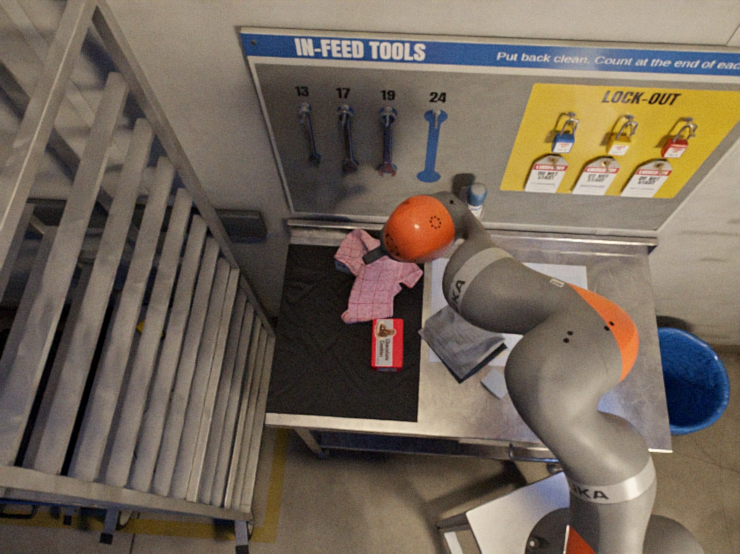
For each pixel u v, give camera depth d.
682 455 2.304
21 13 1.046
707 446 2.316
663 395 1.516
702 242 1.626
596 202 1.448
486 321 0.987
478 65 1.063
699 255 1.695
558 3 0.952
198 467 1.511
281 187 1.514
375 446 2.068
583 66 1.048
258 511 2.243
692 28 0.980
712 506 2.231
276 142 1.313
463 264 1.007
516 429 1.487
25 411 0.815
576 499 0.957
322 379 1.542
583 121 1.181
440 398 1.520
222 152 1.391
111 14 0.919
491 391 1.507
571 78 1.077
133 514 2.245
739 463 2.290
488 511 1.400
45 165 1.496
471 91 1.125
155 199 1.230
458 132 1.238
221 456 1.846
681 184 1.355
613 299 1.620
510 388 0.886
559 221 1.542
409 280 1.644
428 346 1.574
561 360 0.843
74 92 1.229
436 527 2.213
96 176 0.960
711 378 2.023
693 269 1.778
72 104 1.268
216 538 2.208
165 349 1.361
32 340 0.852
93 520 2.239
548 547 1.286
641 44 1.009
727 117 1.143
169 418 1.423
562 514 1.355
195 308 1.533
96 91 1.224
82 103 1.260
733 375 2.424
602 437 0.880
